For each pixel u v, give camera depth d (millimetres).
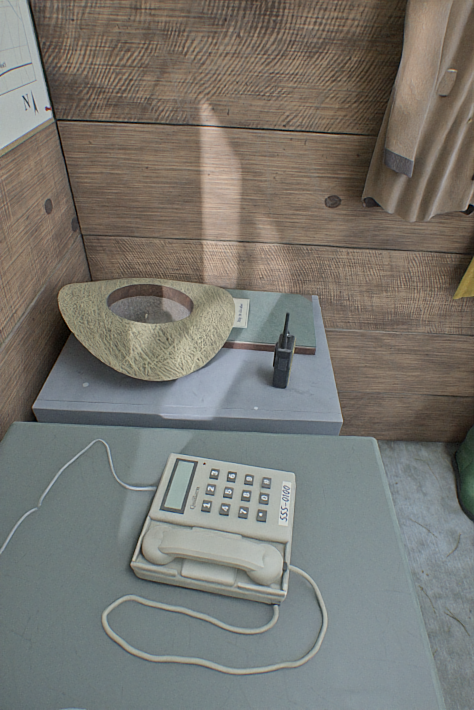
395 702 479
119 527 623
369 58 837
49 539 605
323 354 984
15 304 806
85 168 994
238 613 543
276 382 883
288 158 970
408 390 1481
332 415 844
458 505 1476
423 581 1278
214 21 802
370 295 1218
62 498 654
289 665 498
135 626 527
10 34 720
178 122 924
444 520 1432
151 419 841
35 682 479
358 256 1135
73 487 669
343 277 1180
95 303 869
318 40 819
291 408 854
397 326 1291
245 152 963
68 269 1046
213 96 889
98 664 496
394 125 821
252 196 1032
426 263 1144
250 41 823
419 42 730
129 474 691
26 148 814
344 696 482
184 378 906
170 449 732
